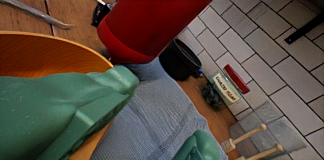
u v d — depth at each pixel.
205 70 0.517
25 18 0.135
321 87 0.361
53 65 0.099
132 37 0.119
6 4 0.129
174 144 0.172
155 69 0.263
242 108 0.443
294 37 0.390
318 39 0.375
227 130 0.335
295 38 0.395
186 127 0.215
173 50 0.278
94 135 0.064
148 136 0.150
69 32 0.165
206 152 0.059
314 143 0.355
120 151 0.119
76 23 0.185
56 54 0.094
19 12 0.135
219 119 0.344
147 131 0.152
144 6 0.109
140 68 0.227
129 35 0.118
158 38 0.129
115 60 0.153
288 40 0.402
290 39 0.400
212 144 0.064
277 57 0.414
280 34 0.418
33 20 0.140
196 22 0.560
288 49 0.404
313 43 0.382
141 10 0.110
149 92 0.204
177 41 0.352
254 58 0.443
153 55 0.150
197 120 0.252
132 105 0.162
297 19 0.402
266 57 0.428
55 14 0.167
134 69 0.212
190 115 0.248
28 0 0.152
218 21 0.516
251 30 0.458
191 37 0.562
